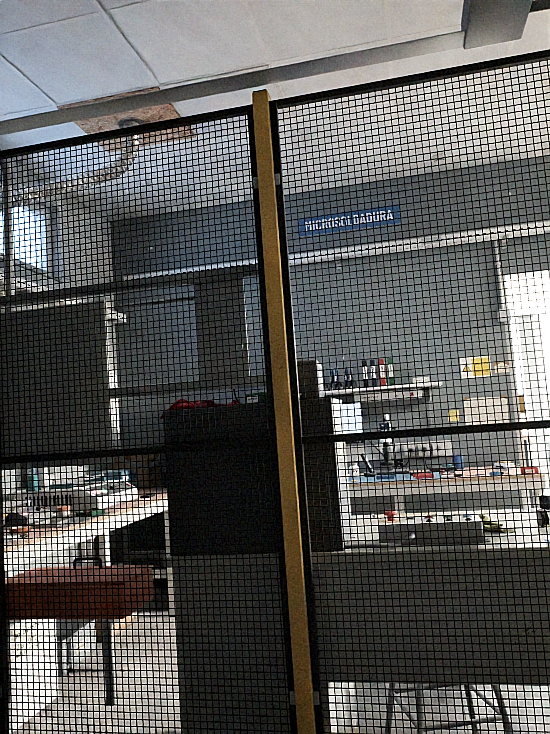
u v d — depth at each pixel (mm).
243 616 1866
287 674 1740
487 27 1681
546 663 1687
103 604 1917
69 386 1971
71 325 1984
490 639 1722
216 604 1887
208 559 1827
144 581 1864
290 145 4060
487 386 4473
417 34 2969
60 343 2005
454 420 4502
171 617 3976
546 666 1686
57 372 1998
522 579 1717
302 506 1769
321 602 1820
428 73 1793
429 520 1700
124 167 3538
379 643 1704
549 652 1611
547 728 2271
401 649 1771
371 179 4736
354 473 4328
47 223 4407
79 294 2003
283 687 1750
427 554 1739
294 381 1804
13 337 2029
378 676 1778
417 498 4515
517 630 1629
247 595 1869
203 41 2909
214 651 1877
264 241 1844
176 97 1938
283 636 1762
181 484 1921
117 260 5192
